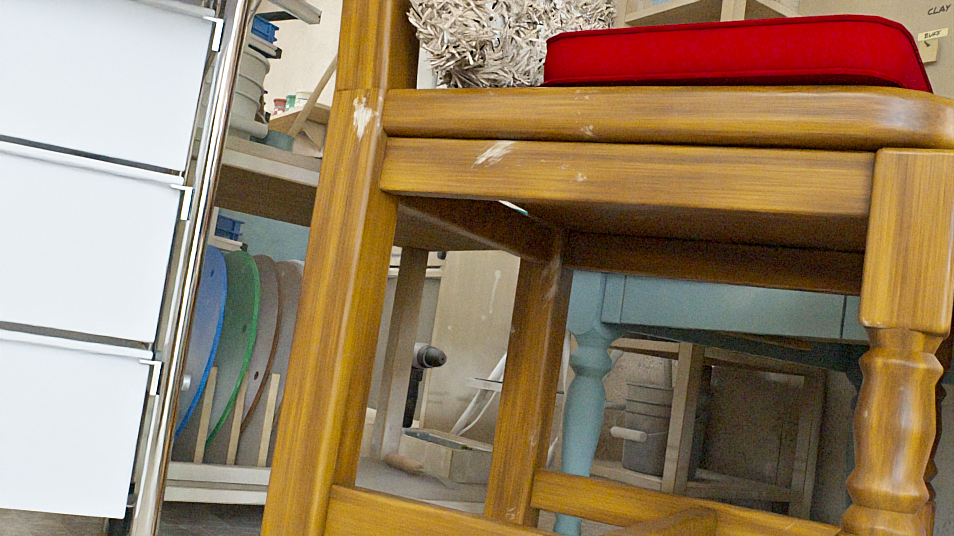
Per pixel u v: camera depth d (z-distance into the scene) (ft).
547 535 1.968
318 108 14.273
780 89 1.835
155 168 2.393
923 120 1.727
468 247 5.163
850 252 2.927
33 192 2.177
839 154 1.813
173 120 2.299
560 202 2.100
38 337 2.138
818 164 1.828
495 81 2.296
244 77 4.474
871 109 1.744
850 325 3.648
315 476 2.191
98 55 2.240
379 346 10.279
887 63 1.762
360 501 2.176
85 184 2.220
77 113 2.218
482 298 9.549
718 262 3.108
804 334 3.814
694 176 1.938
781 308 3.929
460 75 2.249
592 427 4.837
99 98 2.238
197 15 2.312
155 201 2.277
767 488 6.836
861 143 1.771
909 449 1.670
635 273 3.237
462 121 2.170
